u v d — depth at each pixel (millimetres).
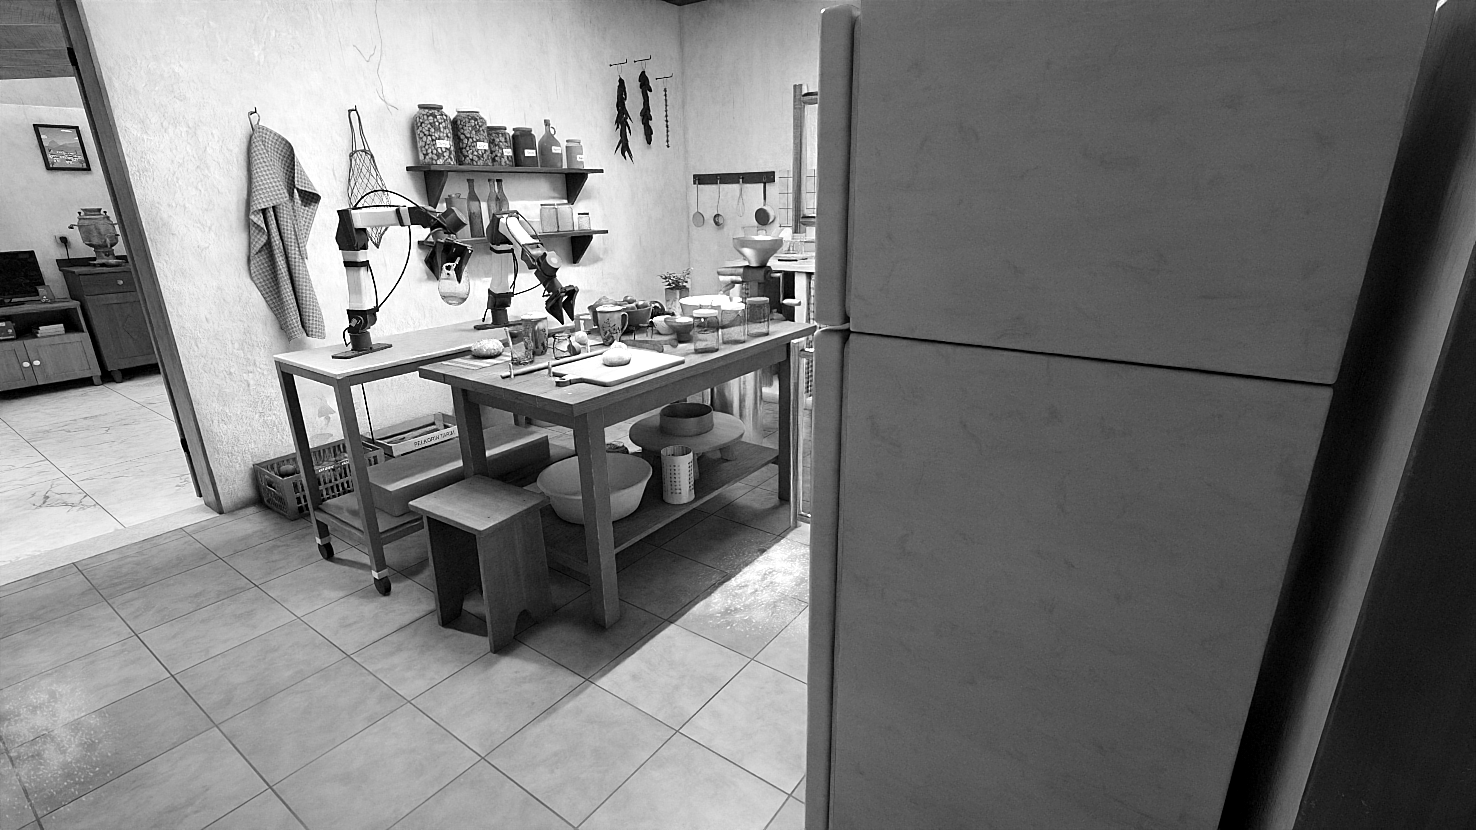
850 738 1210
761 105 4419
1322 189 658
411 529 2315
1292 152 663
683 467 2401
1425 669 635
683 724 1700
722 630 2063
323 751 1636
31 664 1964
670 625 2091
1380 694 660
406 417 3482
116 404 4496
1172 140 716
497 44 3549
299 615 2174
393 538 2267
